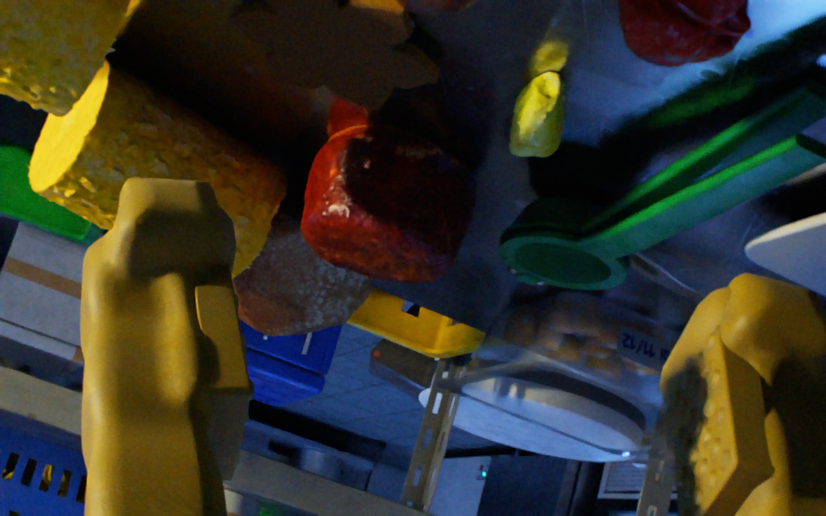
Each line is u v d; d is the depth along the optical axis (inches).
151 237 5.72
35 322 130.05
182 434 5.08
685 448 6.26
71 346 131.10
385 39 18.45
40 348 129.99
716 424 5.88
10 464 37.01
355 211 21.98
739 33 14.00
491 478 199.76
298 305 27.48
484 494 200.10
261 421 268.23
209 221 5.79
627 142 20.09
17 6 16.52
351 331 162.85
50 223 48.59
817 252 20.50
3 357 156.53
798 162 16.60
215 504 4.80
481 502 200.09
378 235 22.04
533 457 188.27
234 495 33.64
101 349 5.38
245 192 24.00
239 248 24.34
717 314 6.40
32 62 17.19
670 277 24.34
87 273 5.87
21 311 129.67
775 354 6.11
